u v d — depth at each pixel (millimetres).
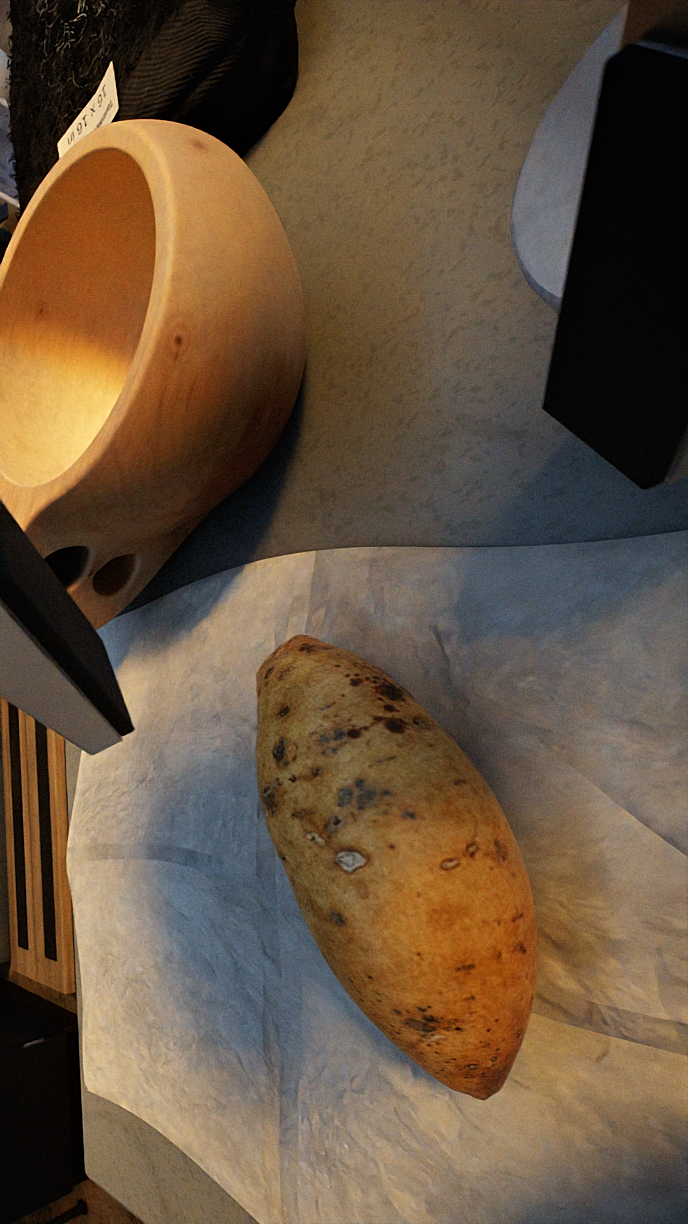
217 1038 232
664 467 61
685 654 130
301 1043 204
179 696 246
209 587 232
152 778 258
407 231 175
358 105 186
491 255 158
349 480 189
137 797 266
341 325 191
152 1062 260
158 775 255
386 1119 181
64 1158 1608
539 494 151
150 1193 263
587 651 143
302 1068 204
